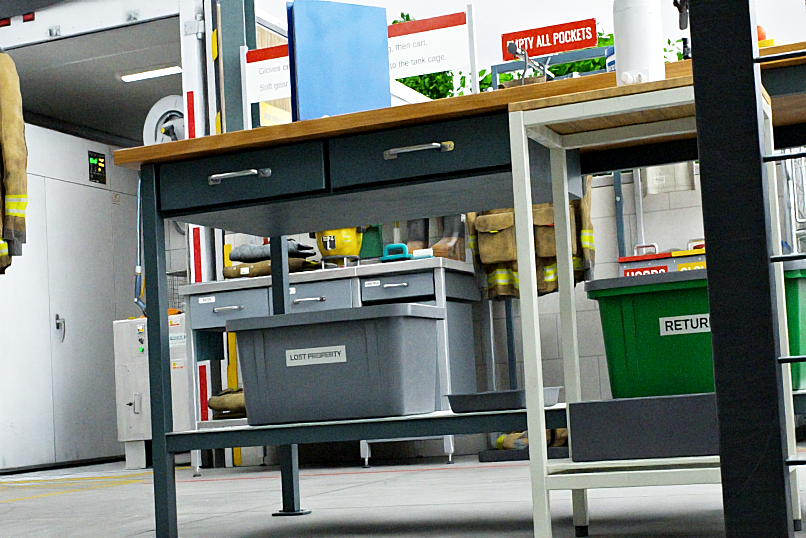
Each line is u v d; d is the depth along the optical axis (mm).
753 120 732
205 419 7513
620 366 3013
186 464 8233
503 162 2929
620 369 3013
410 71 6979
